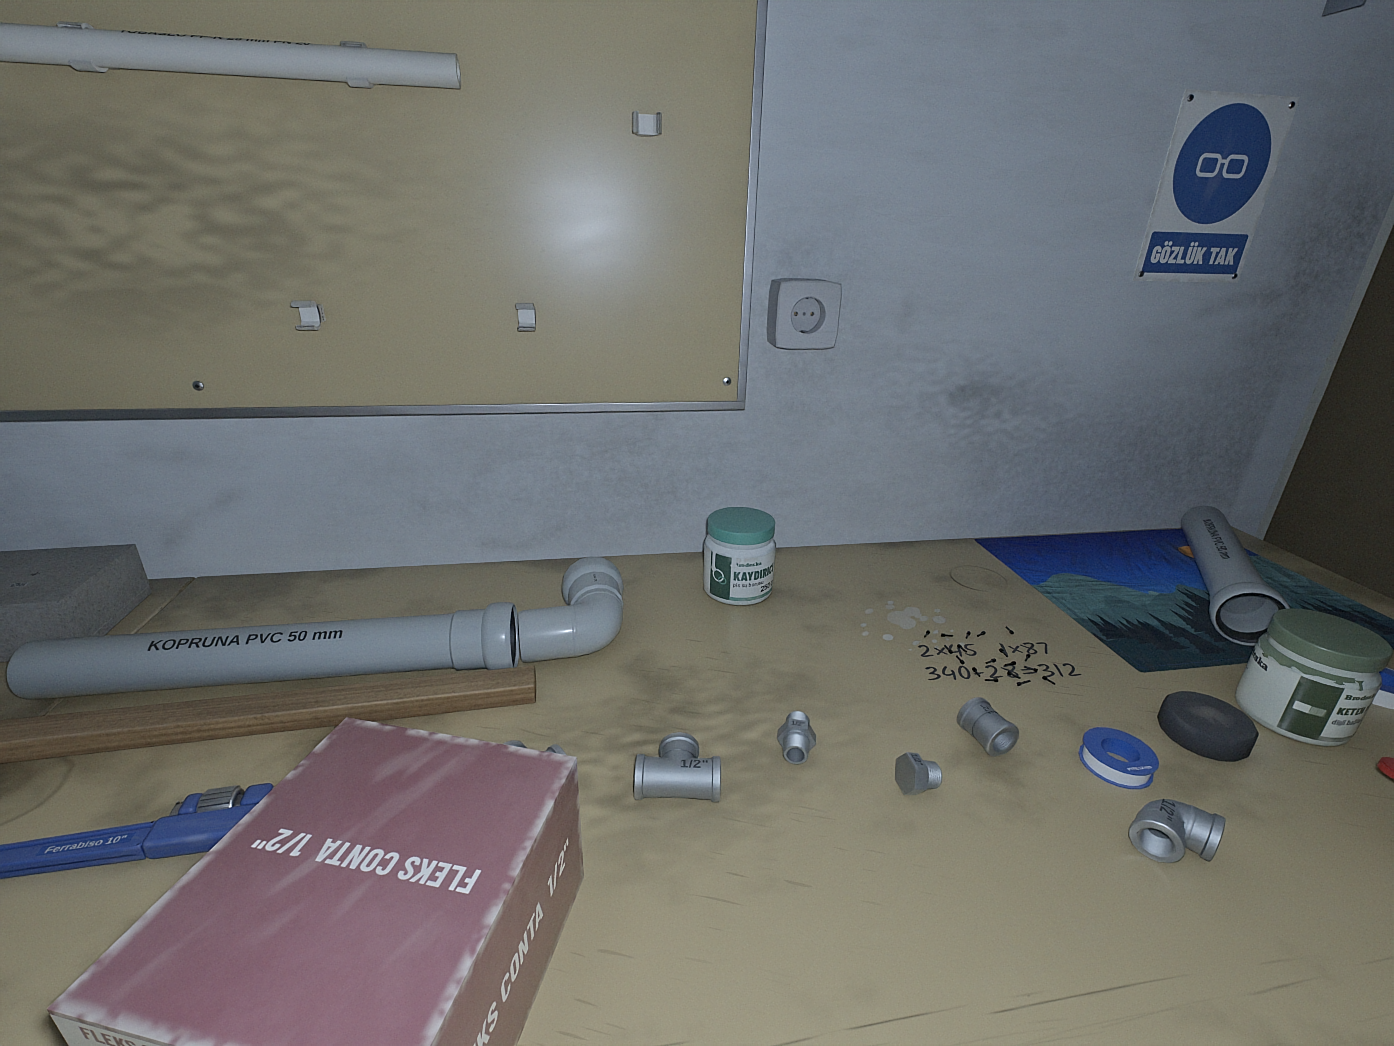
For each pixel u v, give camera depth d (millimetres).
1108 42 694
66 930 380
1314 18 718
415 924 286
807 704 580
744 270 680
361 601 718
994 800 486
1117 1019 351
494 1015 300
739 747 529
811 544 883
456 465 762
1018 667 638
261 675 563
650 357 702
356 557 787
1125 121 729
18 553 673
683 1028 341
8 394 619
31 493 700
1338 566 1797
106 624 650
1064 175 742
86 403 633
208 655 554
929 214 735
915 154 708
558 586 760
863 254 741
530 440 765
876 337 782
